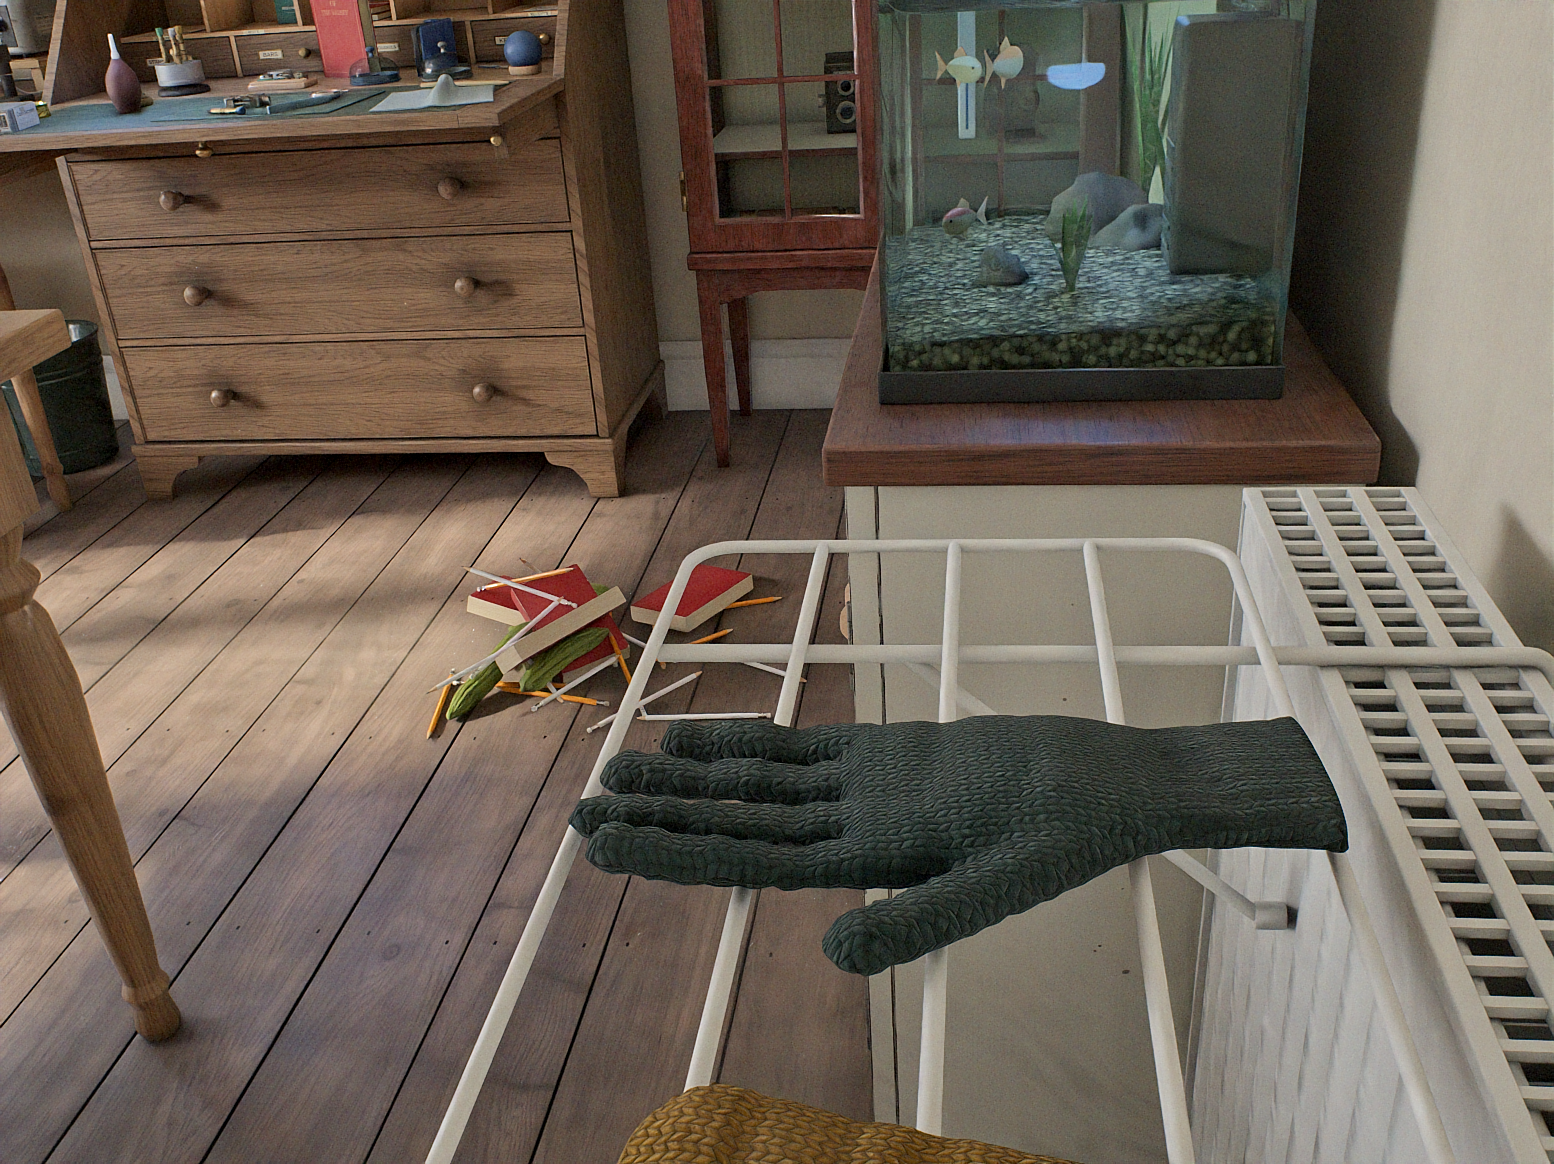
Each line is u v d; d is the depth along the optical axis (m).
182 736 1.954
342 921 1.577
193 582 2.404
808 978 1.451
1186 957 1.004
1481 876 0.423
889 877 0.403
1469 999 0.375
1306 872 0.555
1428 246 0.789
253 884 1.647
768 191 2.772
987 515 0.864
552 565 2.376
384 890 1.623
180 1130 1.317
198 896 1.632
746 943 1.506
